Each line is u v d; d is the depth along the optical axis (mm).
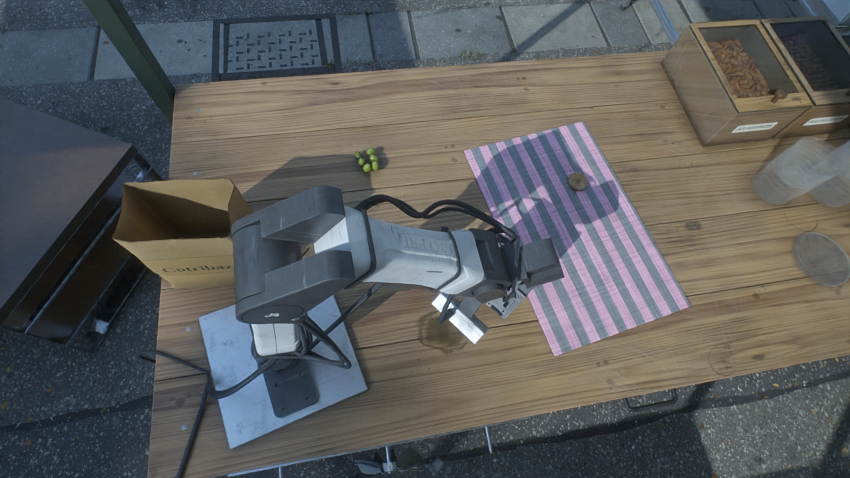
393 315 806
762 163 1024
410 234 451
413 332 796
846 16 1383
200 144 919
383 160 940
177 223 779
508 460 1505
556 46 2341
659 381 797
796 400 1672
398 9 2351
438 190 922
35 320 1260
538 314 827
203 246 654
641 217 936
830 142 1068
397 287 828
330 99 995
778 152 1041
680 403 1631
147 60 866
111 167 1340
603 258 886
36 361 1508
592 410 1595
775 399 1667
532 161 969
